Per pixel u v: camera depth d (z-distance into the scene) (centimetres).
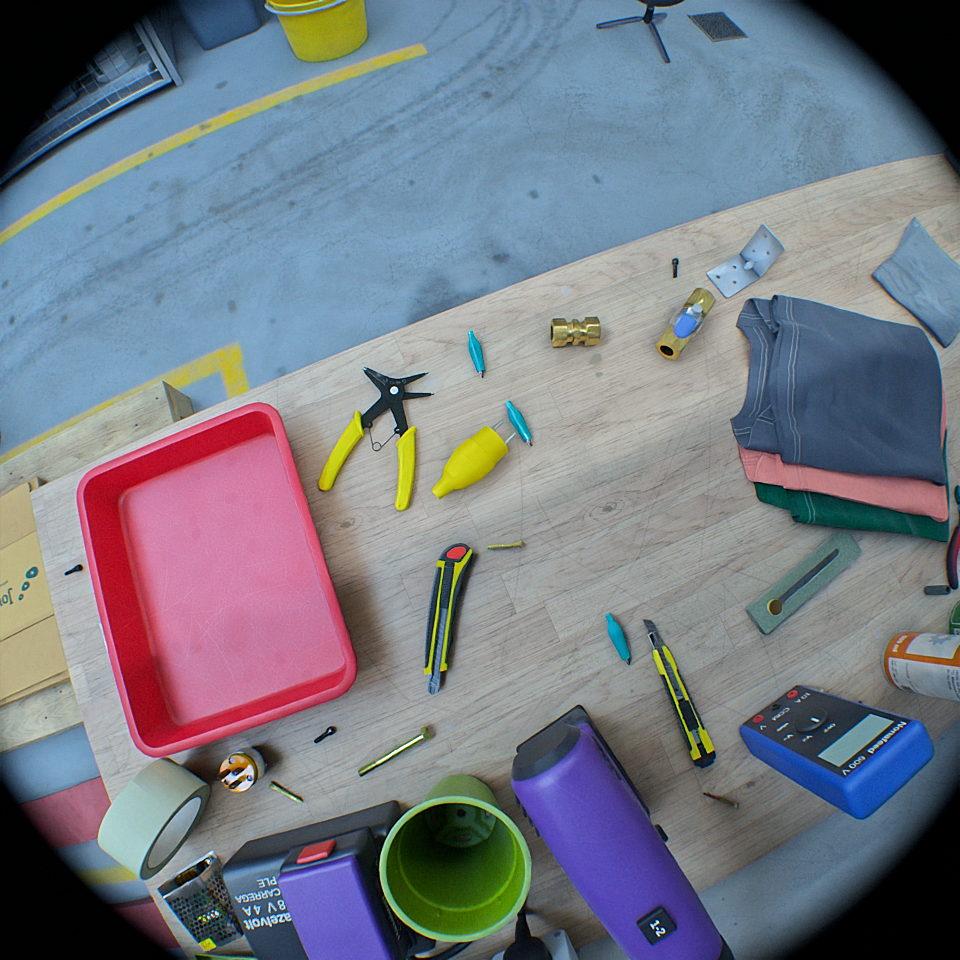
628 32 179.7
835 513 49.5
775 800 45.7
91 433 131.3
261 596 49.9
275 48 179.8
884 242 58.8
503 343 55.9
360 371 55.3
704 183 163.2
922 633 45.6
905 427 51.2
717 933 26.3
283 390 54.9
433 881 39.4
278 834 45.1
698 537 51.2
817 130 169.6
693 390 54.6
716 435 53.5
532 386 54.8
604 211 160.6
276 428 48.8
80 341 153.1
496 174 163.9
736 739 47.0
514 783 28.5
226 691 48.0
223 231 160.7
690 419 53.9
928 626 48.9
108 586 46.6
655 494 52.2
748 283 57.1
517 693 48.3
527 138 167.3
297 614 49.6
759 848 44.7
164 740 44.1
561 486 52.5
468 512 52.0
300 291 155.3
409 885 37.2
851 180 60.9
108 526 49.5
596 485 52.5
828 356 52.5
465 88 172.7
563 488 52.4
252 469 52.7
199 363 150.6
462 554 49.7
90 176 168.2
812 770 34.5
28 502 122.1
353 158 166.1
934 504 48.5
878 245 58.7
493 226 159.5
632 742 47.2
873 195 60.4
